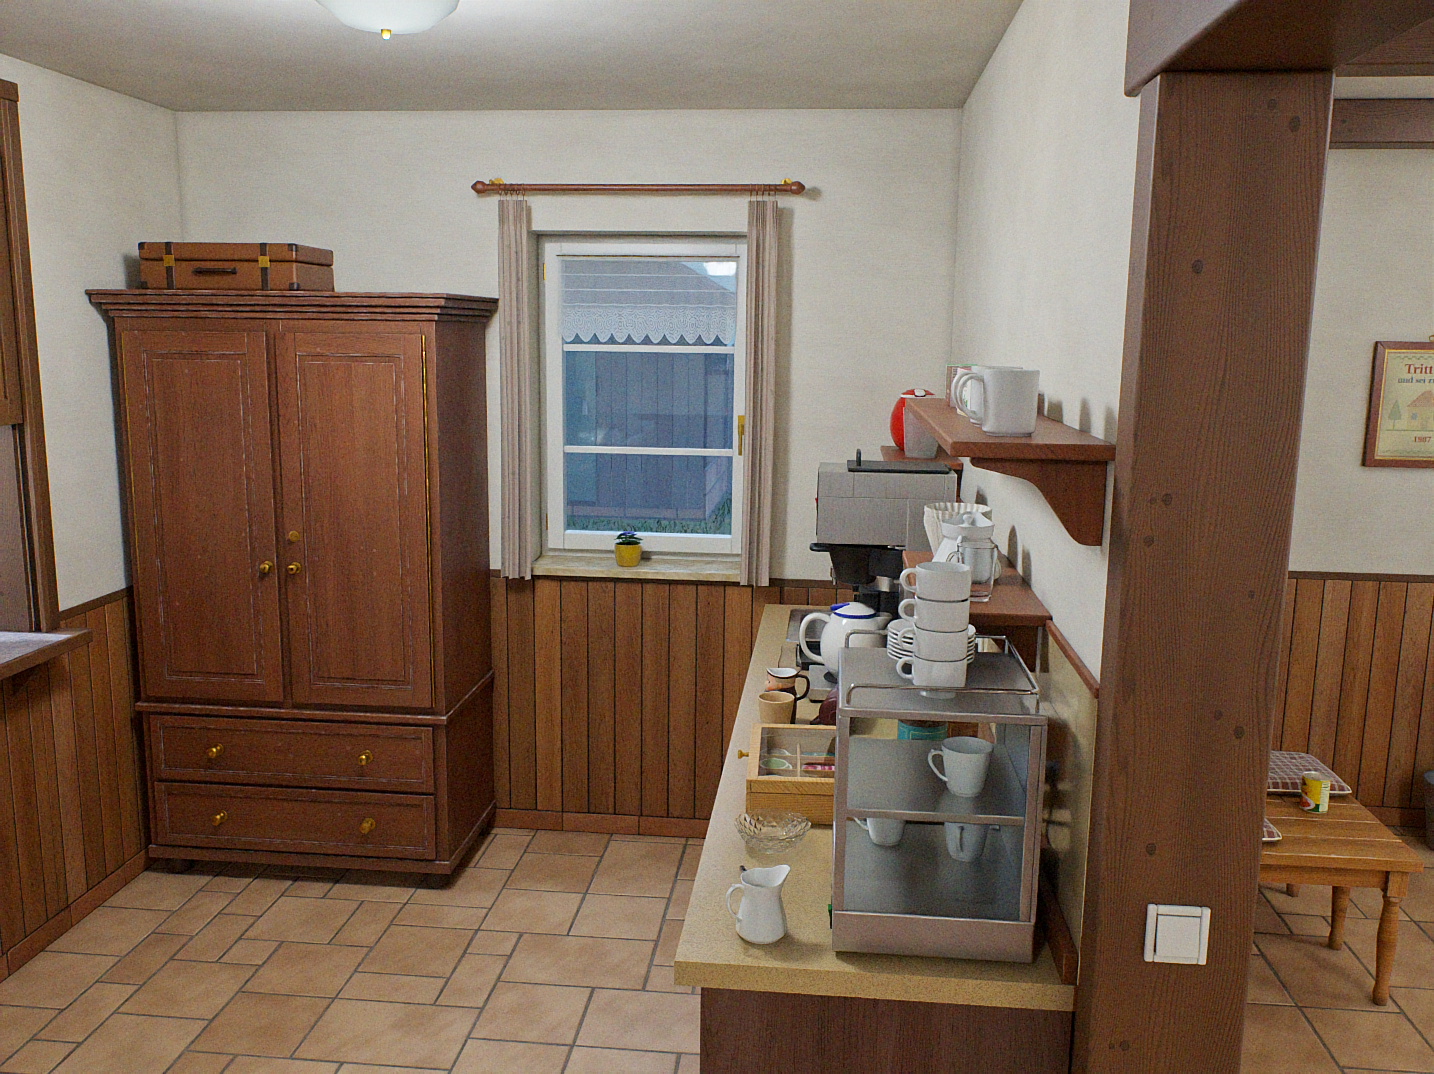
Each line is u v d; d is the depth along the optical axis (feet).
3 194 10.639
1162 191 4.752
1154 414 4.898
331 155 13.461
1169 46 4.512
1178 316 4.825
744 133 12.982
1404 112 11.872
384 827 12.785
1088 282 6.073
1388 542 14.463
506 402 13.445
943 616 5.786
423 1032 10.364
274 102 12.902
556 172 13.249
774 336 12.977
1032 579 7.472
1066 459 5.357
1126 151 5.349
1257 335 4.807
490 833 14.460
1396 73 8.793
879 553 9.844
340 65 11.009
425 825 12.718
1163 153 4.728
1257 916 12.633
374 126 13.360
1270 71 4.649
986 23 9.205
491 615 14.168
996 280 9.571
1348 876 10.819
